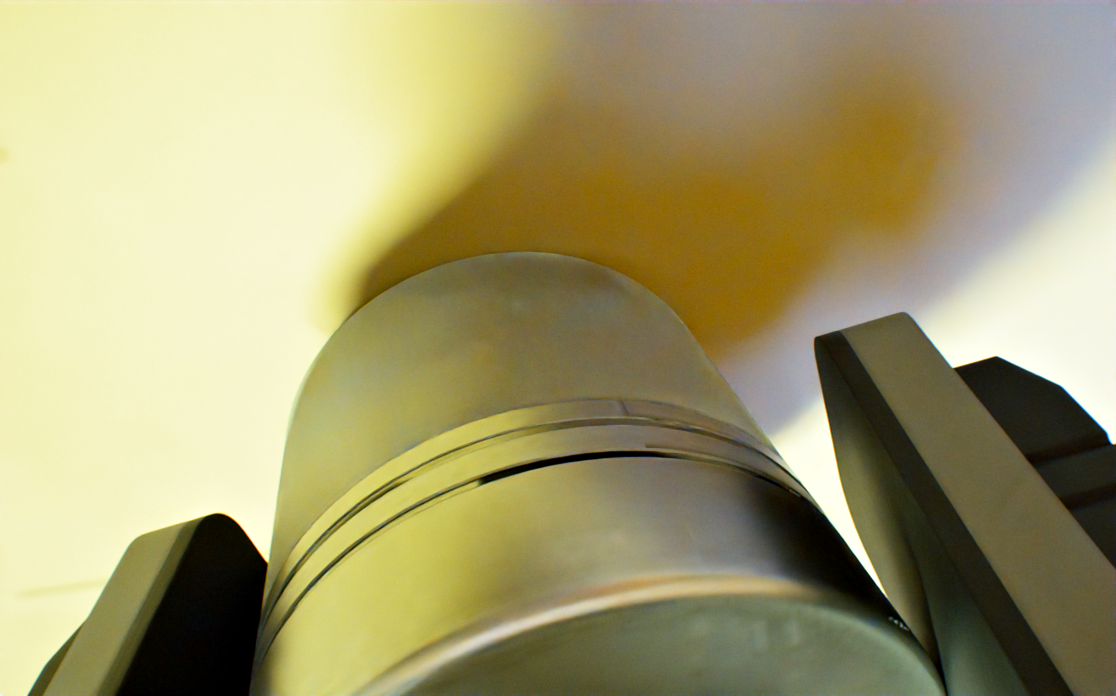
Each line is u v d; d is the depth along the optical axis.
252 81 0.074
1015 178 0.095
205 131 0.075
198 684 0.064
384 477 0.058
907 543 0.054
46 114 0.072
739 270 0.093
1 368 0.081
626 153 0.084
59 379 0.083
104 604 0.065
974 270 0.100
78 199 0.075
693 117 0.084
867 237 0.095
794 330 0.099
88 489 0.090
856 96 0.086
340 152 0.078
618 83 0.081
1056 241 0.101
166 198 0.077
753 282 0.095
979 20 0.085
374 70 0.075
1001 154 0.093
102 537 0.093
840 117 0.087
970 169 0.093
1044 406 0.056
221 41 0.072
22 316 0.079
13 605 0.095
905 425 0.053
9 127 0.072
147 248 0.079
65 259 0.078
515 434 0.057
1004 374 0.059
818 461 0.110
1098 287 0.106
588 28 0.078
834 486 0.113
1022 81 0.089
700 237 0.090
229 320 0.084
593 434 0.056
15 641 0.097
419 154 0.080
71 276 0.079
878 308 0.100
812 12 0.081
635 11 0.078
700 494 0.052
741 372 0.100
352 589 0.051
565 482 0.052
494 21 0.076
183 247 0.079
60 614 0.097
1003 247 0.099
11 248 0.076
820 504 0.114
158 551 0.068
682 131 0.084
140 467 0.090
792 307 0.097
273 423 0.090
